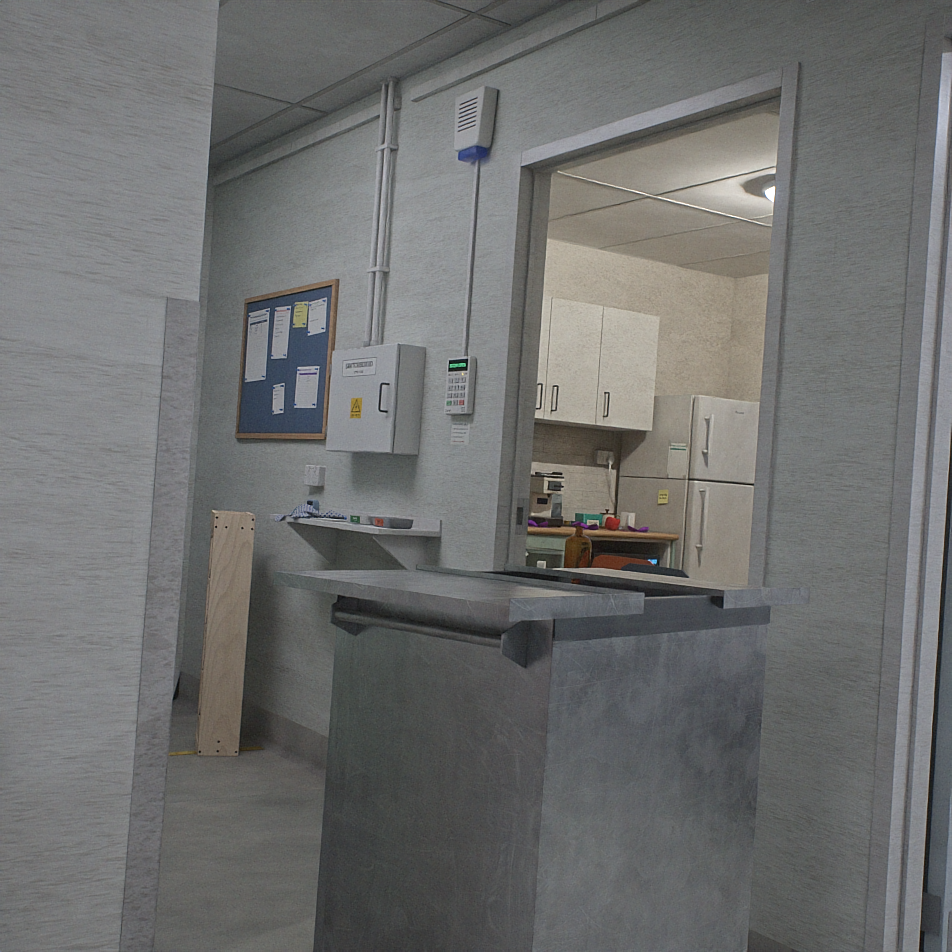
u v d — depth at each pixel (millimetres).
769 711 2729
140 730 1622
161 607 1633
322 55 4104
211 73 1651
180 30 1626
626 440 7025
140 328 1608
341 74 4282
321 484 4582
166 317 1625
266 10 3744
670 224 6240
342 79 4332
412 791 1836
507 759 1723
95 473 1581
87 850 1591
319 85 4418
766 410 2781
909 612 2458
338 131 4618
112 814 1608
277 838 3629
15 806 1539
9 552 1525
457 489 3834
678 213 5991
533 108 3623
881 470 2522
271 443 5004
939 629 2823
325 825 1953
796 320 2735
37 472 1540
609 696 1796
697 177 5307
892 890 2454
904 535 2457
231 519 4625
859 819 2515
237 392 5328
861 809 2513
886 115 2569
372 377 4103
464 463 3811
